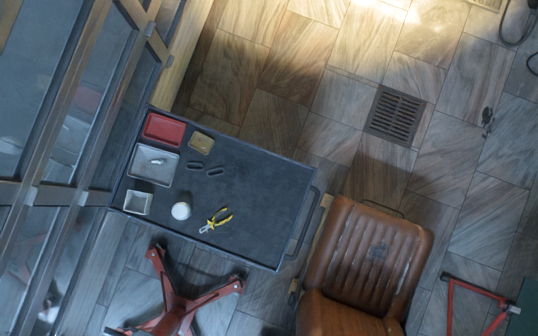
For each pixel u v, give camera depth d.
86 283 2.944
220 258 3.364
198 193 2.537
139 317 3.342
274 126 3.413
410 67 3.436
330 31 3.449
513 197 3.389
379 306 2.894
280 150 3.404
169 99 3.254
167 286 3.205
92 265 2.925
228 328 3.339
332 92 3.426
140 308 3.345
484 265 3.365
